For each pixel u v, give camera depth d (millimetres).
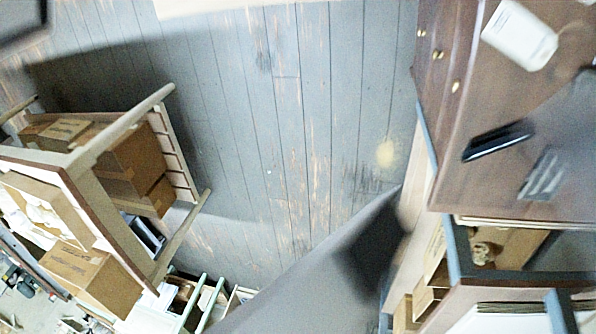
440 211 502
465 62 343
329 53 1106
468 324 516
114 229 1096
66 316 2996
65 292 3087
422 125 989
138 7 1172
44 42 1451
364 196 1550
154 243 2490
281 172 1605
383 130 1260
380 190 1491
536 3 248
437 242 866
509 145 366
